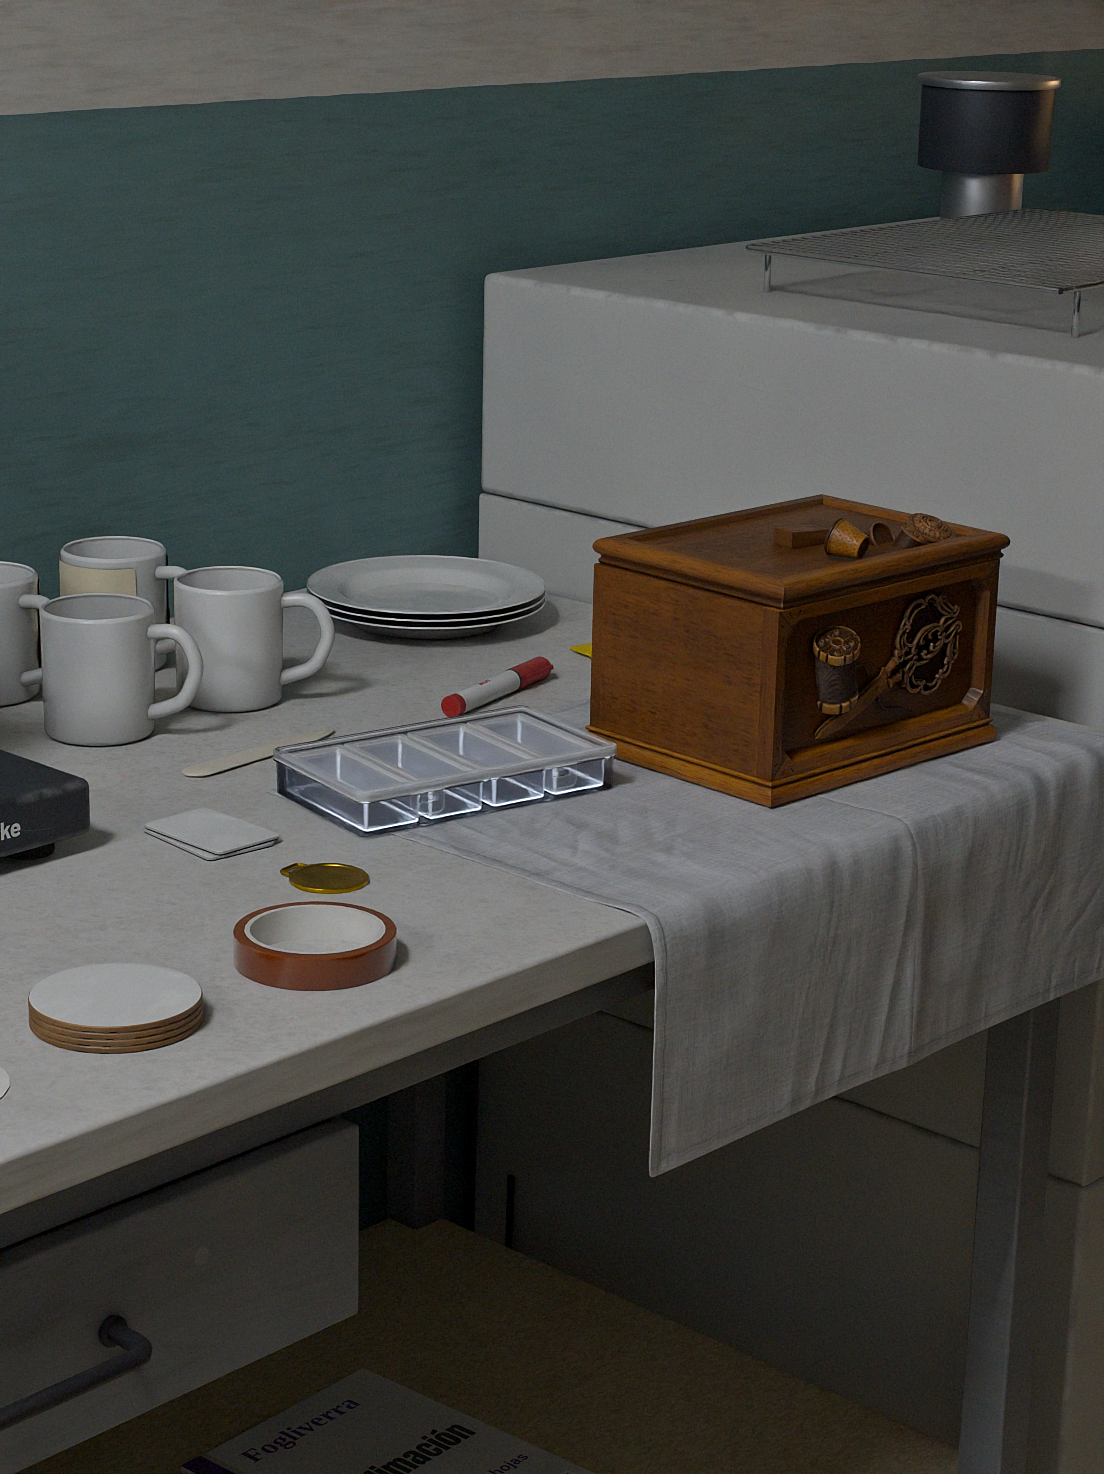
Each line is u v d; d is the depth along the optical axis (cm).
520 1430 242.0
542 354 259.5
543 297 258.1
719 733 202.9
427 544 268.6
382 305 258.0
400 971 170.7
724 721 202.3
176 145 237.2
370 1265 269.3
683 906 182.3
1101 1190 239.6
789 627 197.9
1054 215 277.3
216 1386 247.7
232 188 242.5
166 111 235.7
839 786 205.4
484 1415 244.1
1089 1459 248.0
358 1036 162.7
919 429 233.5
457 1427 239.3
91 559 225.9
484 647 239.8
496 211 266.0
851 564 202.3
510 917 179.7
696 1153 187.0
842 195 303.2
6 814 183.4
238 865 187.6
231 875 185.8
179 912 179.2
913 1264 251.3
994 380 227.8
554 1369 251.7
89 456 237.3
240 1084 156.6
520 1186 283.2
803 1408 246.4
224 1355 163.4
